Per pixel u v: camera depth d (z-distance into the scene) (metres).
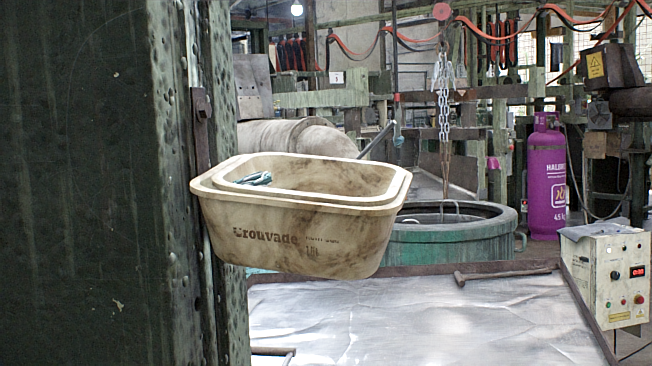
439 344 1.561
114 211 0.408
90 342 0.425
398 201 0.393
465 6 6.357
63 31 0.399
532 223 6.466
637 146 5.508
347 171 0.477
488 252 2.503
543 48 6.607
